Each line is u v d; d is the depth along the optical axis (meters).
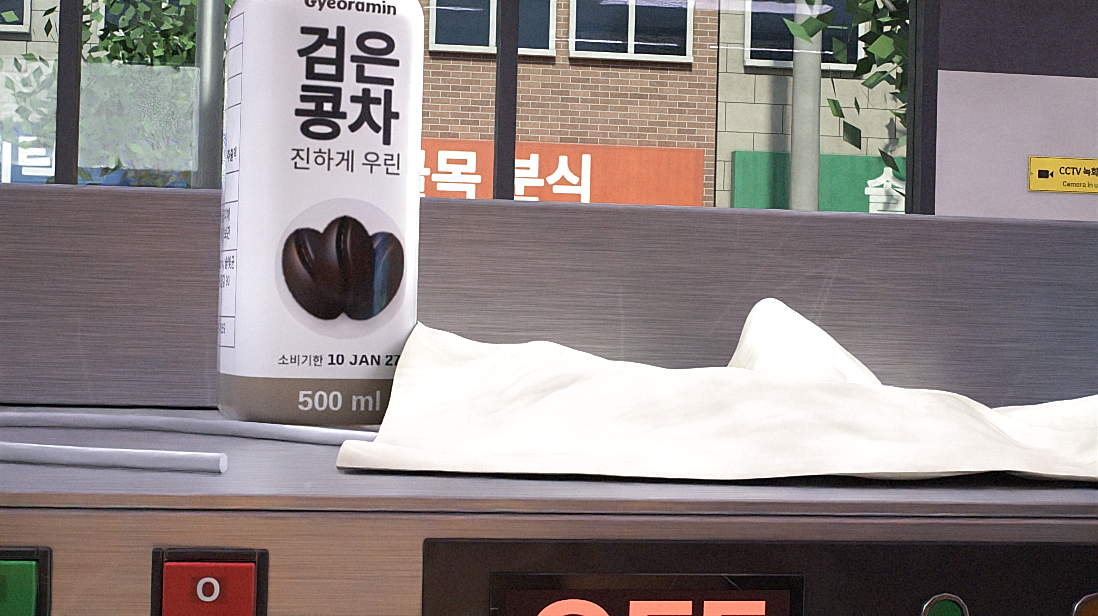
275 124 0.591
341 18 0.597
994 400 0.794
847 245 0.784
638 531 0.423
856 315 0.784
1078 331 0.800
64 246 0.735
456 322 0.759
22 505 0.403
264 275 0.592
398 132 0.607
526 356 0.559
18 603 0.397
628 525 0.423
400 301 0.607
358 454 0.468
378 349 0.603
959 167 4.877
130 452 0.460
